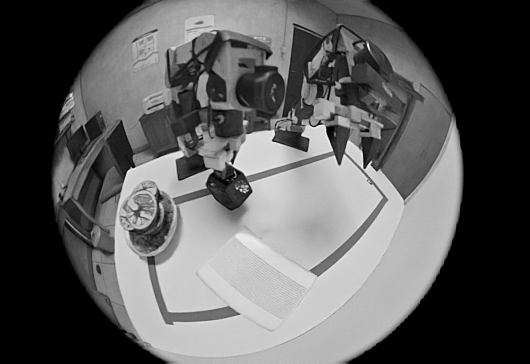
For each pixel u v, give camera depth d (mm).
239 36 88
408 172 933
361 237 299
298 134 550
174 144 1549
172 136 1457
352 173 497
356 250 273
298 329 136
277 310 160
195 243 286
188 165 432
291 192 416
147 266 207
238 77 136
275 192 413
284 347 87
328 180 460
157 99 1081
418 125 587
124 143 697
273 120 2437
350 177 479
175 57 154
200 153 174
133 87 927
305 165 508
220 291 185
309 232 325
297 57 1656
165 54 153
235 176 300
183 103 277
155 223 205
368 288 152
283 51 1449
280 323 138
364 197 407
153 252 200
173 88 229
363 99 132
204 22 733
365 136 174
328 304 177
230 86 137
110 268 420
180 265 238
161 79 1122
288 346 87
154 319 93
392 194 418
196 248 278
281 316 150
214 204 371
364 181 468
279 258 243
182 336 86
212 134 1831
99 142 718
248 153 536
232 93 144
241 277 212
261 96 128
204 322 142
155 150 1449
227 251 248
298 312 174
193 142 372
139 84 962
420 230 117
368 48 60
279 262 236
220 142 198
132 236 211
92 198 749
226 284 197
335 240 303
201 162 453
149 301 133
